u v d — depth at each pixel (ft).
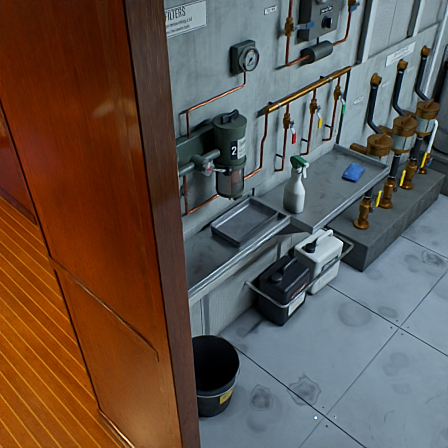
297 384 7.258
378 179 7.226
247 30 5.182
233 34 5.051
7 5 2.942
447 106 10.111
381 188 10.055
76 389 7.215
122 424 6.164
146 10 2.228
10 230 10.095
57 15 2.595
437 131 10.548
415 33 8.179
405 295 8.627
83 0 2.362
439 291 8.696
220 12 4.780
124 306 4.025
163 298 3.355
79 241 4.041
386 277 8.975
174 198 2.967
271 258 8.207
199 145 5.237
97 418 6.857
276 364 7.531
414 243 9.705
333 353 7.683
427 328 8.055
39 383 7.297
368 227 9.043
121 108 2.563
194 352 7.059
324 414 6.884
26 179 4.240
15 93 3.501
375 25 7.326
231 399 7.073
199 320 7.321
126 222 3.221
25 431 6.715
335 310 8.368
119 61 2.359
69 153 3.337
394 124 8.464
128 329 4.171
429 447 6.508
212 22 4.761
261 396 7.108
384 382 7.275
